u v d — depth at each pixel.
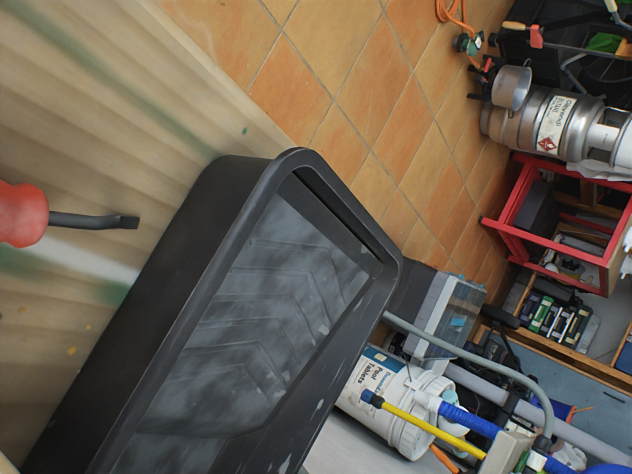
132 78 0.215
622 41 1.939
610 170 2.540
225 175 0.247
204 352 0.267
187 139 0.248
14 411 0.229
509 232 3.011
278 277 0.284
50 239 0.212
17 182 0.194
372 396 1.483
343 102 1.644
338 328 0.365
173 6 1.072
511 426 2.524
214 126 0.258
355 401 2.089
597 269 4.261
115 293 0.247
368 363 2.118
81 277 0.230
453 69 2.150
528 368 3.881
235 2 1.188
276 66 1.361
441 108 2.194
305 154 0.234
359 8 1.537
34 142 0.194
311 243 0.290
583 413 3.646
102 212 0.226
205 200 0.248
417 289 1.994
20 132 0.189
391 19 1.683
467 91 2.334
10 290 0.207
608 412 3.587
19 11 0.174
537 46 2.123
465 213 2.902
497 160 2.994
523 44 2.323
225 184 0.245
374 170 1.950
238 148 0.276
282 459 0.354
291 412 0.362
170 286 0.236
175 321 0.215
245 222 0.220
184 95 0.237
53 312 0.226
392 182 2.095
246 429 0.351
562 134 2.329
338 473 1.439
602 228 3.682
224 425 0.325
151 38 0.215
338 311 0.353
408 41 1.808
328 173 0.253
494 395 2.591
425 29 1.867
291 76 1.418
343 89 1.619
